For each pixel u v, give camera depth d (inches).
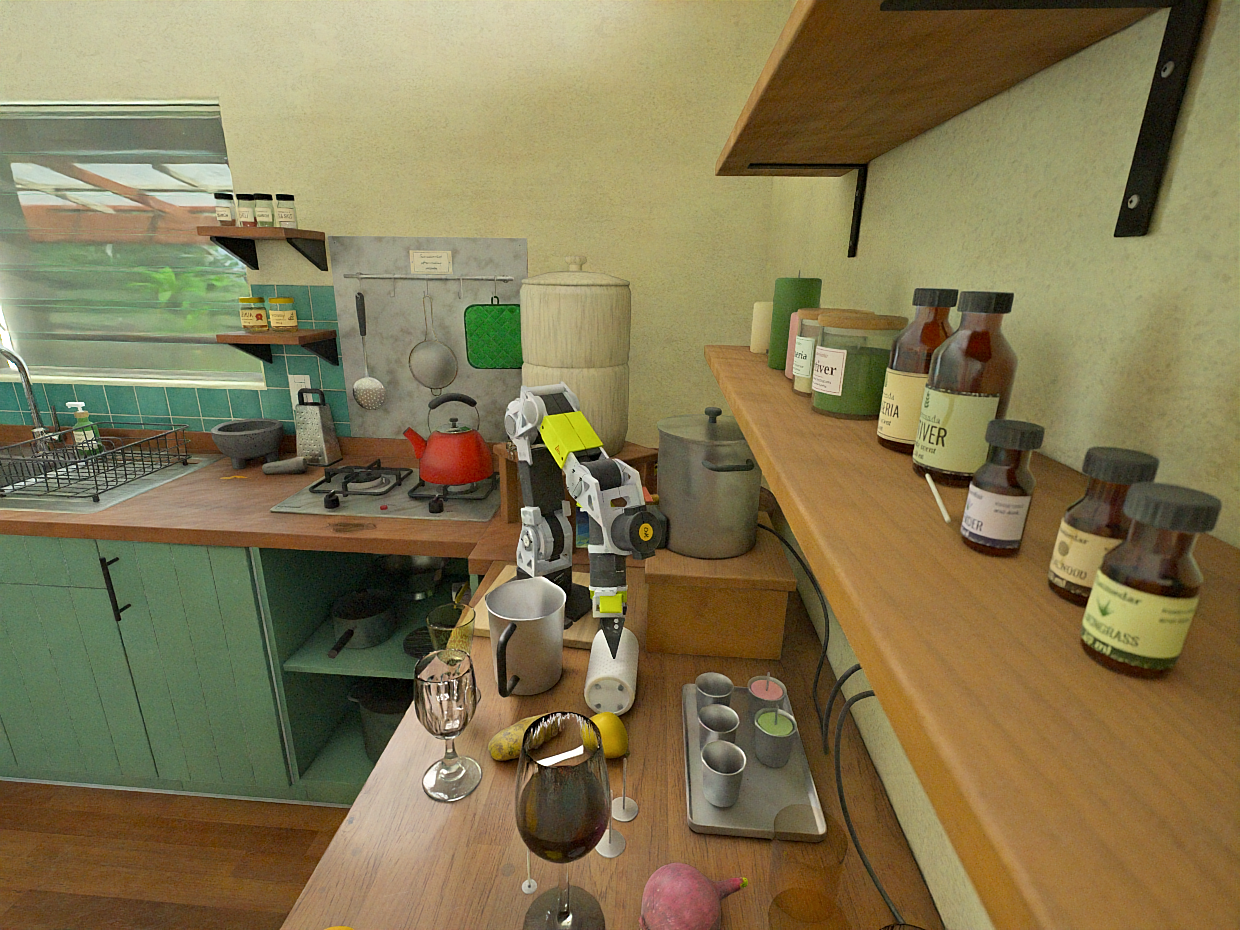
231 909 58.11
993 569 10.78
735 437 36.59
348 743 71.26
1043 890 5.14
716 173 39.31
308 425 72.52
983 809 5.94
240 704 62.64
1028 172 19.44
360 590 66.50
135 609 60.04
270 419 75.77
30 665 63.26
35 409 75.01
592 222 67.86
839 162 34.51
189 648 60.98
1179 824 5.79
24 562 59.38
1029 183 19.36
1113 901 5.06
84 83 67.62
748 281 68.46
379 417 76.54
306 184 69.02
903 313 28.96
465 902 23.28
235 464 71.47
